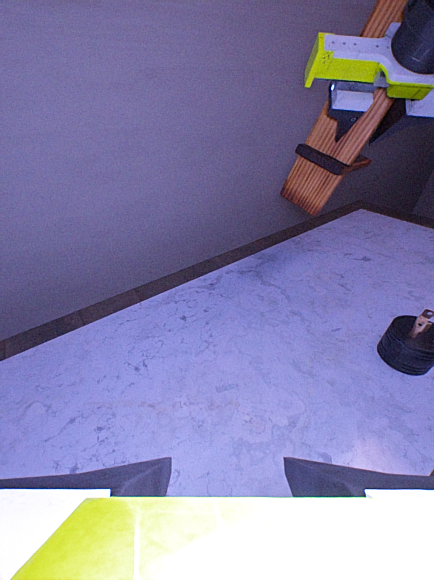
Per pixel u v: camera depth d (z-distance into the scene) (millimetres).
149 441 290
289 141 685
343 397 321
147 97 444
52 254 488
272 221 820
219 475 261
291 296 485
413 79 214
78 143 421
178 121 494
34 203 429
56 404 330
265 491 249
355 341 392
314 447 278
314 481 64
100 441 292
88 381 355
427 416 299
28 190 415
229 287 516
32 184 414
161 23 403
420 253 590
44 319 546
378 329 410
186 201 597
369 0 600
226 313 455
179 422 305
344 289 495
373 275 528
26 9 320
